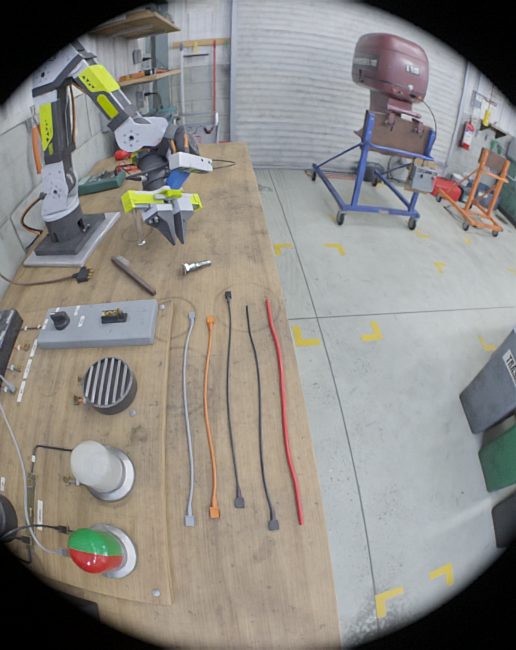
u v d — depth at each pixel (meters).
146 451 0.307
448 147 2.757
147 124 0.411
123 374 0.338
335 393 1.367
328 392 1.371
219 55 2.020
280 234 2.158
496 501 0.926
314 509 0.285
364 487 1.076
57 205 0.487
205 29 1.751
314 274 1.887
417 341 1.573
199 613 0.197
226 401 0.370
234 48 1.901
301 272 1.894
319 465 1.148
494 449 0.989
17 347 0.378
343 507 1.024
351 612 0.701
